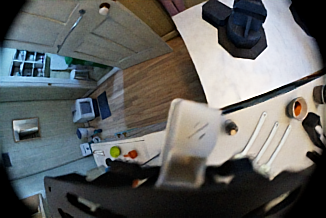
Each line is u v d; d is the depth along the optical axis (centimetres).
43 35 44.1
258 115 28.6
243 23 23.0
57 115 164.5
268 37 25.5
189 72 117.2
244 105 66.8
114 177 5.8
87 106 178.2
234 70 34.2
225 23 31.8
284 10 17.7
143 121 148.9
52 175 91.8
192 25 39.9
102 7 44.7
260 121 27.7
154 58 136.5
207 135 9.3
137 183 46.1
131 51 110.1
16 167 63.9
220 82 37.1
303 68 18.8
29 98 111.9
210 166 9.2
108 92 181.6
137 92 151.3
